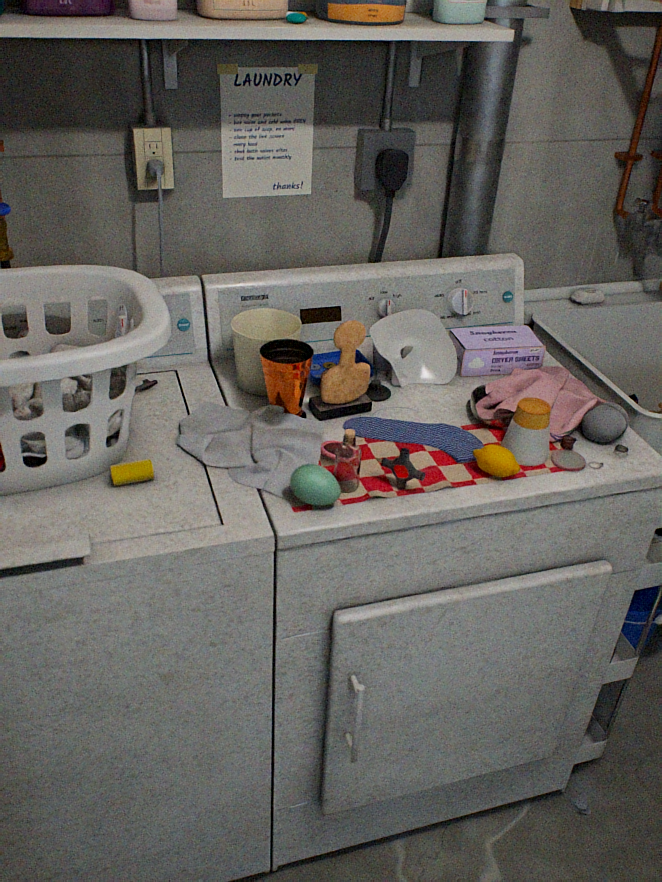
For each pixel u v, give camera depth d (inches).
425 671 55.15
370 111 66.78
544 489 50.66
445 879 66.70
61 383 47.78
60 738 49.73
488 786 68.39
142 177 62.53
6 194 62.09
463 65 66.96
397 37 53.93
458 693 57.68
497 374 62.53
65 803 53.21
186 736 53.11
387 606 50.97
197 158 64.78
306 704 55.22
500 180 73.64
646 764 76.61
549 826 70.98
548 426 51.93
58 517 46.16
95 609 44.93
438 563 51.37
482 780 67.56
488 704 59.56
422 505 48.73
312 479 46.75
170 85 60.86
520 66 68.42
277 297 62.63
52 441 46.23
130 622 46.22
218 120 63.68
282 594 48.80
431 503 48.94
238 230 69.00
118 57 59.26
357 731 53.67
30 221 63.67
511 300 68.32
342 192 69.87
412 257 75.28
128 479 48.39
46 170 61.99
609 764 76.42
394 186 67.38
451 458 52.93
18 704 47.14
